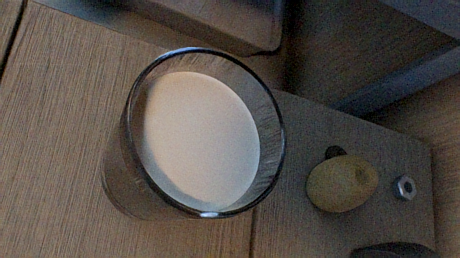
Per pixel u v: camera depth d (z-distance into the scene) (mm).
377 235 371
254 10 664
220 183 227
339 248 350
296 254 331
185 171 220
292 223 337
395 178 399
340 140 383
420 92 470
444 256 393
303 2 759
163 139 220
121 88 307
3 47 279
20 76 279
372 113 528
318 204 331
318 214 350
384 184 391
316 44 684
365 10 595
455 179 404
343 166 318
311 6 730
